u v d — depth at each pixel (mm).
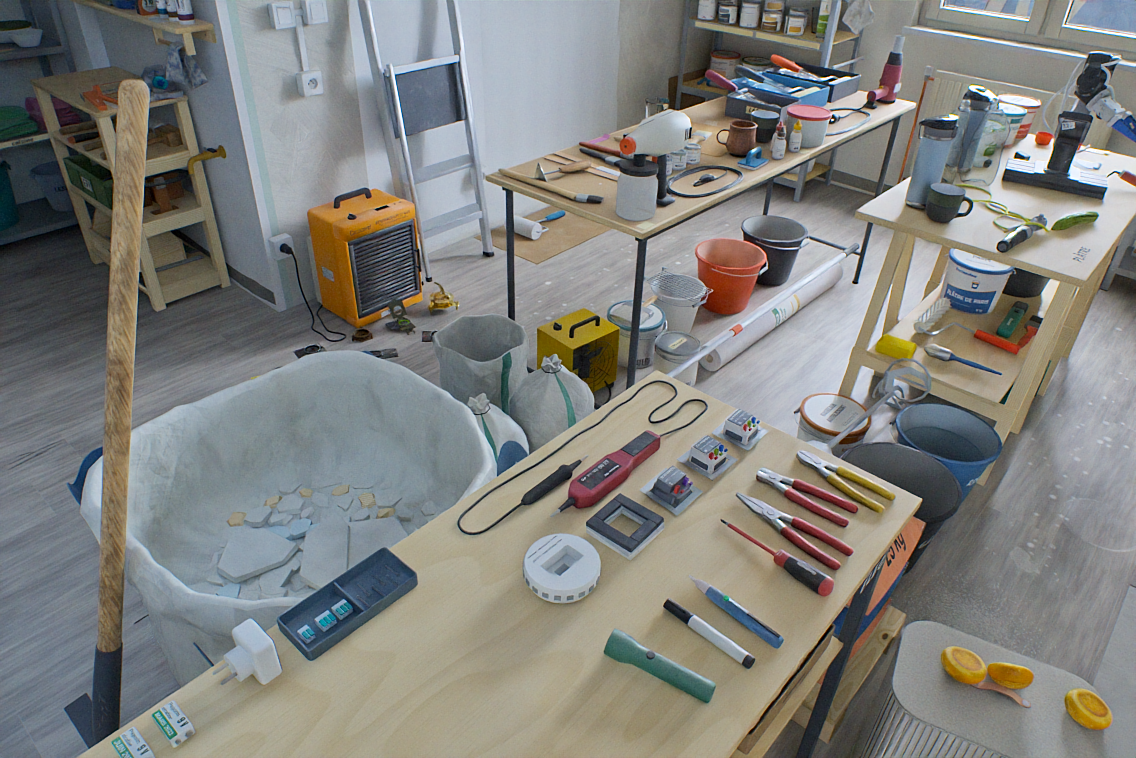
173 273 3262
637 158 1975
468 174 3658
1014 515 2312
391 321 3141
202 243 3431
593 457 1280
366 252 2943
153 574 1223
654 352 2787
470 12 3296
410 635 984
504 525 1147
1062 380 2922
